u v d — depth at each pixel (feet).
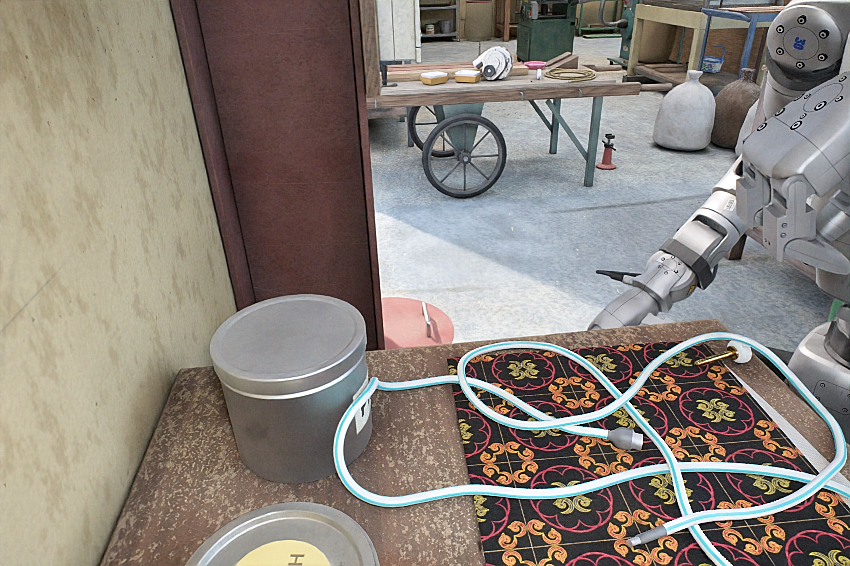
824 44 1.724
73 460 1.198
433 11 30.775
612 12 31.953
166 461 1.491
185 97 2.195
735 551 1.217
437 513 1.332
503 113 15.997
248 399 1.296
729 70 19.073
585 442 1.503
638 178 11.068
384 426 1.586
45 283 1.150
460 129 9.893
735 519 1.265
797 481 1.374
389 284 7.654
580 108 16.316
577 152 12.635
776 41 1.843
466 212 9.775
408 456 1.488
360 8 2.099
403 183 11.130
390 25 2.177
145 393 1.594
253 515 1.128
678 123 12.122
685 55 21.529
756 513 1.274
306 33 2.400
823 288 1.885
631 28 21.453
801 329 6.514
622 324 2.185
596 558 1.211
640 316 2.216
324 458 1.397
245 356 1.329
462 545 1.257
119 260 1.499
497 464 1.445
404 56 2.237
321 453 1.385
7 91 1.075
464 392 1.646
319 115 2.568
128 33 1.683
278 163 2.649
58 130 1.247
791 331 6.485
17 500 1.005
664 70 17.708
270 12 2.345
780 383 1.703
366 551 1.053
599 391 1.678
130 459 1.465
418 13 2.161
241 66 2.429
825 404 1.981
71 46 1.335
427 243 8.737
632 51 18.746
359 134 2.634
